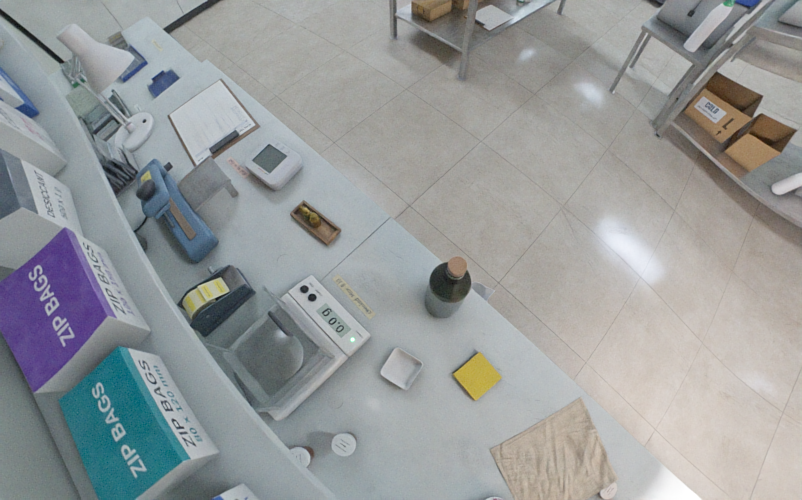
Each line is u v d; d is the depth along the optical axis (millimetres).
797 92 2339
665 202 1934
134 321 338
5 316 287
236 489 286
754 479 1357
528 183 1969
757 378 1525
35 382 263
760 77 2416
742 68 2460
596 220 1887
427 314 814
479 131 2096
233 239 883
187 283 842
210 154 975
